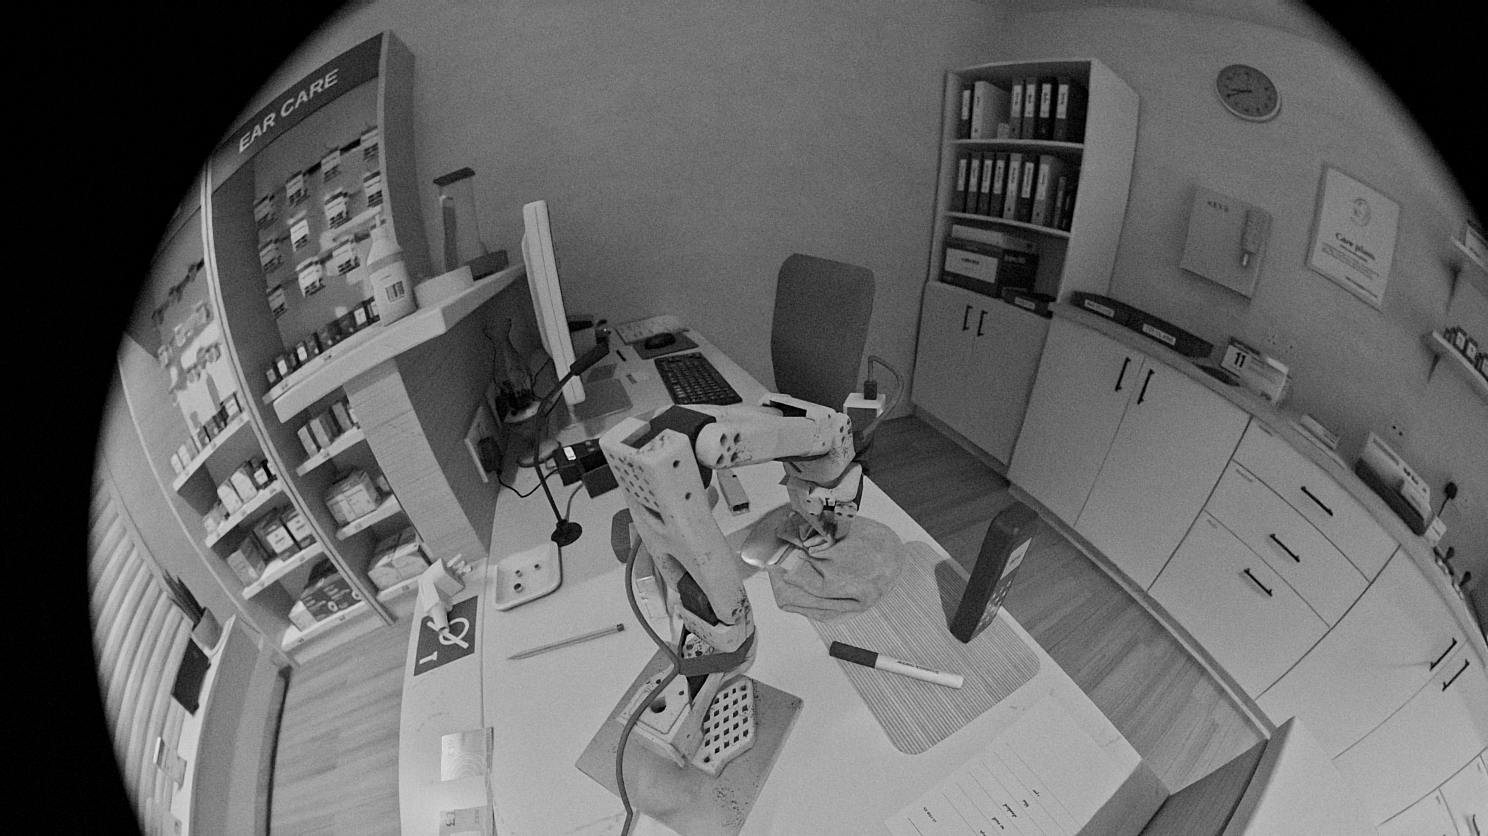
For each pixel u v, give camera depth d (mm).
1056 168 1066
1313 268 578
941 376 2048
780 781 325
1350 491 557
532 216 380
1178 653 1249
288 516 749
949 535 1672
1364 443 585
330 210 390
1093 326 1151
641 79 761
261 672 703
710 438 197
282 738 705
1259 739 953
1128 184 1030
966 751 345
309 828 540
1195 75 460
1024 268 1575
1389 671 473
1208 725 1030
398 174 461
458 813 260
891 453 2106
